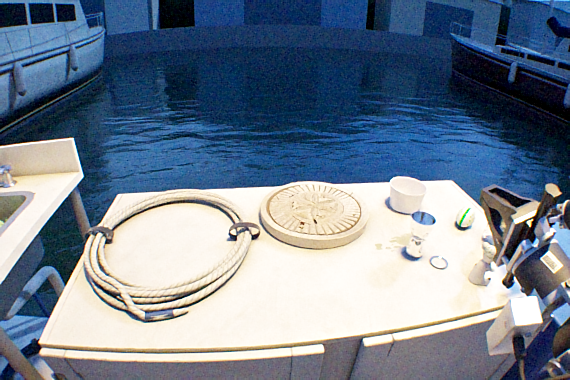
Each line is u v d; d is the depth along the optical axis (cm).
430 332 47.1
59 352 39.9
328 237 63.6
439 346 51.0
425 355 51.8
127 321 46.3
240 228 66.9
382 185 88.8
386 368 51.8
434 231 70.1
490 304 50.6
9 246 47.4
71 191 73.7
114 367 41.6
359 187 87.4
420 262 61.0
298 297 53.1
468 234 69.1
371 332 46.8
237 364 43.7
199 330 46.2
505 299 51.3
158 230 67.8
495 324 25.1
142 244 63.3
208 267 58.6
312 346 45.3
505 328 22.2
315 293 53.9
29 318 97.2
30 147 68.7
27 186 67.2
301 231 65.8
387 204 80.0
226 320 48.2
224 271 54.6
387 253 63.4
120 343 42.5
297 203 74.2
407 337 46.5
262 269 58.8
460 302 51.4
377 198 82.5
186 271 57.3
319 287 55.2
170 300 51.0
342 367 51.2
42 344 40.1
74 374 42.1
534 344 66.2
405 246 65.4
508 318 21.7
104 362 40.7
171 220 71.3
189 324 47.0
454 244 65.9
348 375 53.2
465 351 54.4
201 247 63.6
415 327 48.1
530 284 24.8
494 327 25.3
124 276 54.9
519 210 26.6
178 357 42.4
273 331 46.8
